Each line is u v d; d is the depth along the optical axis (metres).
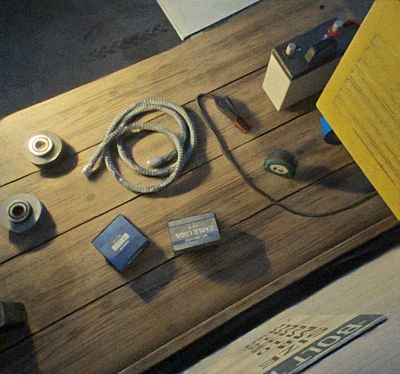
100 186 0.940
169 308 0.851
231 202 0.931
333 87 0.603
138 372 0.737
